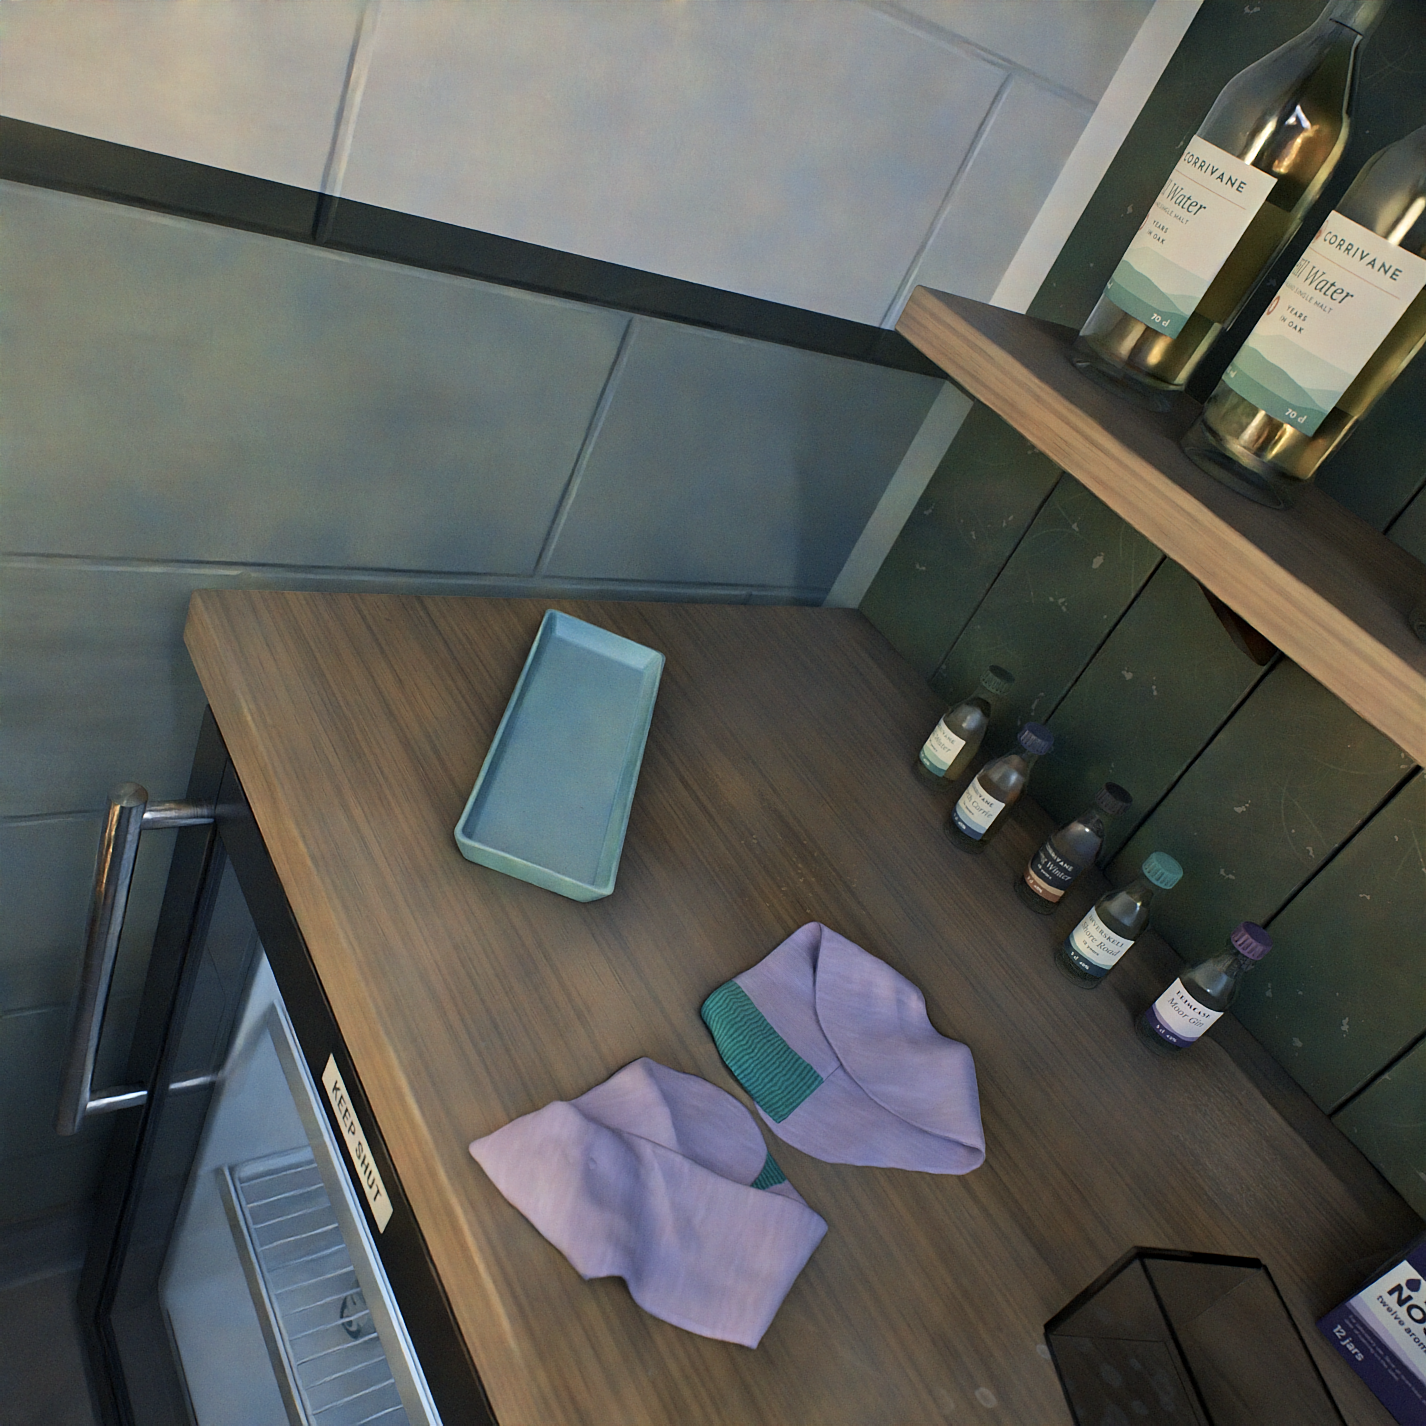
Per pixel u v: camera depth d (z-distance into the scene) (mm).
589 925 660
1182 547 632
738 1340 499
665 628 939
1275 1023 822
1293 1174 740
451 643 809
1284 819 810
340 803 655
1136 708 892
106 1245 1043
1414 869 749
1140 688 888
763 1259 530
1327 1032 795
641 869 712
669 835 747
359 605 800
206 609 734
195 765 773
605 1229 496
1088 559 917
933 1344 546
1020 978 780
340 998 589
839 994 687
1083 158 924
